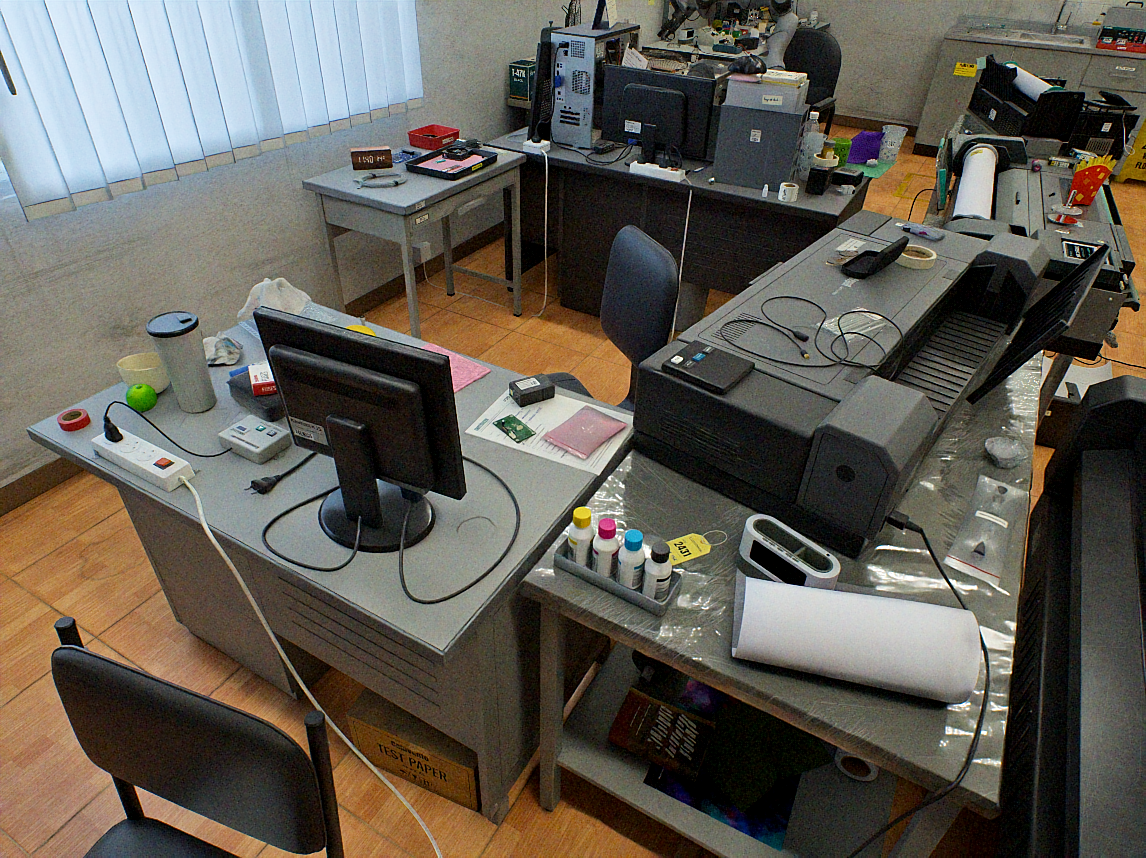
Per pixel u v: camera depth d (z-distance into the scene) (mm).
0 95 1899
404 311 3487
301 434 1201
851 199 2719
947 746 963
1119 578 1099
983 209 2184
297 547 1214
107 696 892
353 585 1152
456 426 1098
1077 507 1282
